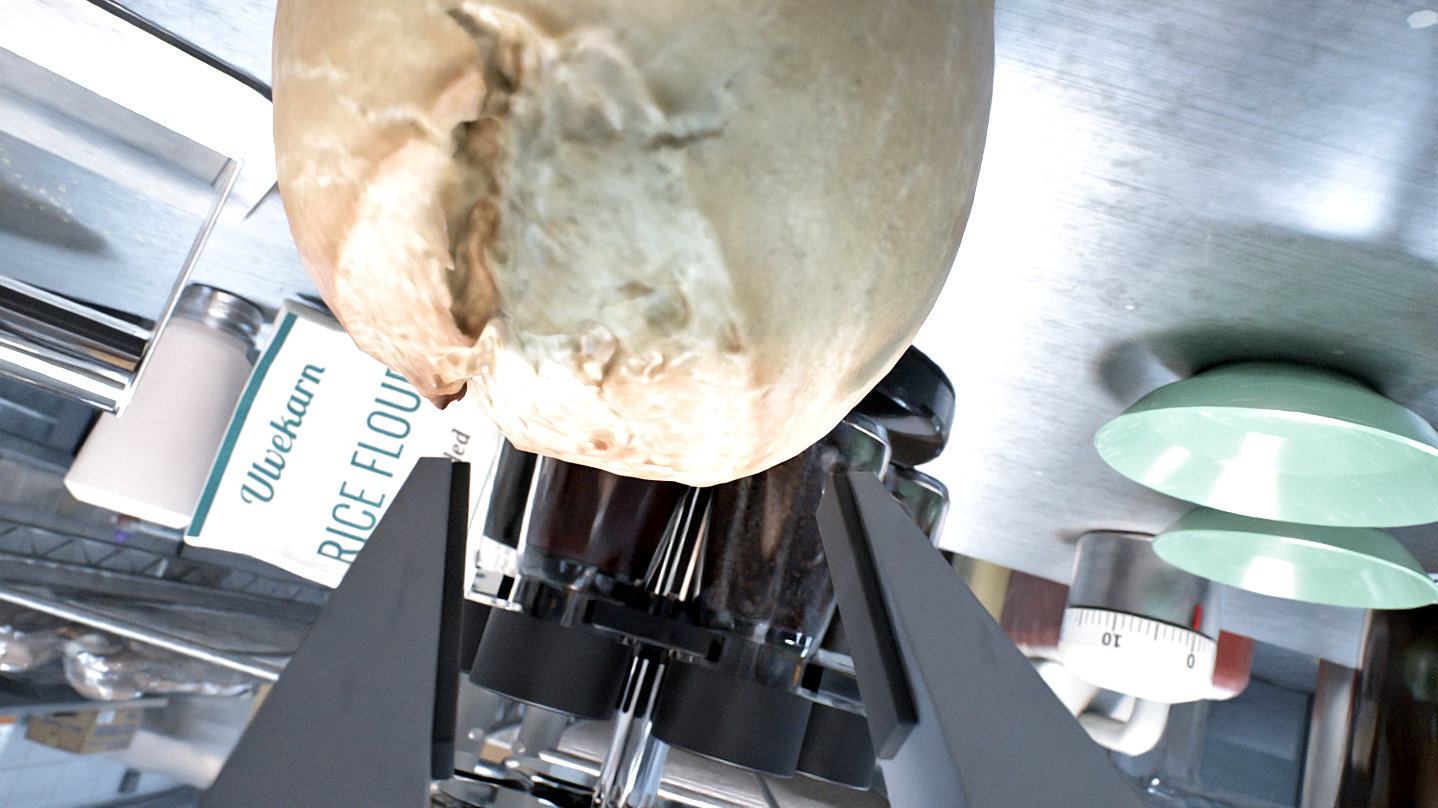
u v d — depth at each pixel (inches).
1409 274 7.31
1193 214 7.36
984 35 4.26
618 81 3.66
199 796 215.04
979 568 35.98
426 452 16.04
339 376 16.27
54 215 16.71
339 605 3.49
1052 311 9.56
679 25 3.61
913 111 4.01
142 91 10.35
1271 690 240.45
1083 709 29.82
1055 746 3.64
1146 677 15.76
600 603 10.12
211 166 11.75
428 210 4.05
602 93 3.67
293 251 14.80
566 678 9.93
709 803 22.52
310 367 16.46
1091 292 8.97
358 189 4.11
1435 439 8.26
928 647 3.88
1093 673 16.39
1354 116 5.92
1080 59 6.12
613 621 10.07
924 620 3.99
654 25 3.61
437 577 3.67
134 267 18.72
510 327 4.66
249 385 16.47
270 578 52.97
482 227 4.26
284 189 4.76
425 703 3.26
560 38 3.58
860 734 11.49
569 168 3.77
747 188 3.88
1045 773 3.53
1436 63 5.37
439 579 3.66
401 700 3.25
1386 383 9.03
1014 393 11.96
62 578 32.30
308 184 4.36
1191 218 7.41
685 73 3.68
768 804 25.94
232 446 16.31
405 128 3.86
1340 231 7.05
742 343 4.37
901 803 3.88
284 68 4.39
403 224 4.17
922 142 4.11
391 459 15.93
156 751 173.35
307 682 3.23
